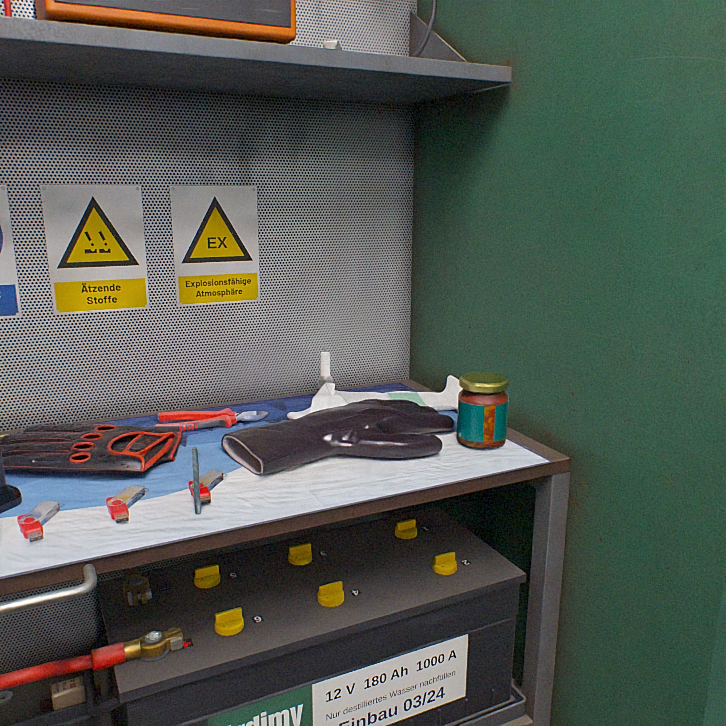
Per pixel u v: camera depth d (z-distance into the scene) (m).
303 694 0.800
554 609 0.916
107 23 0.704
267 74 0.839
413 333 1.219
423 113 1.115
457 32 1.009
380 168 1.133
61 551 0.634
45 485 0.774
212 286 1.054
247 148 1.031
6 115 0.887
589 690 0.899
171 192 0.997
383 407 0.917
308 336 1.144
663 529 0.762
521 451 0.883
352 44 1.066
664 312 0.730
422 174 1.137
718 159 0.656
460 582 0.892
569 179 0.835
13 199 0.912
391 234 1.169
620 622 0.836
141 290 1.009
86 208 0.952
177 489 0.766
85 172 0.942
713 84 0.652
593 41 0.779
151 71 0.822
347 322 1.170
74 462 0.783
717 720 0.752
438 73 0.848
